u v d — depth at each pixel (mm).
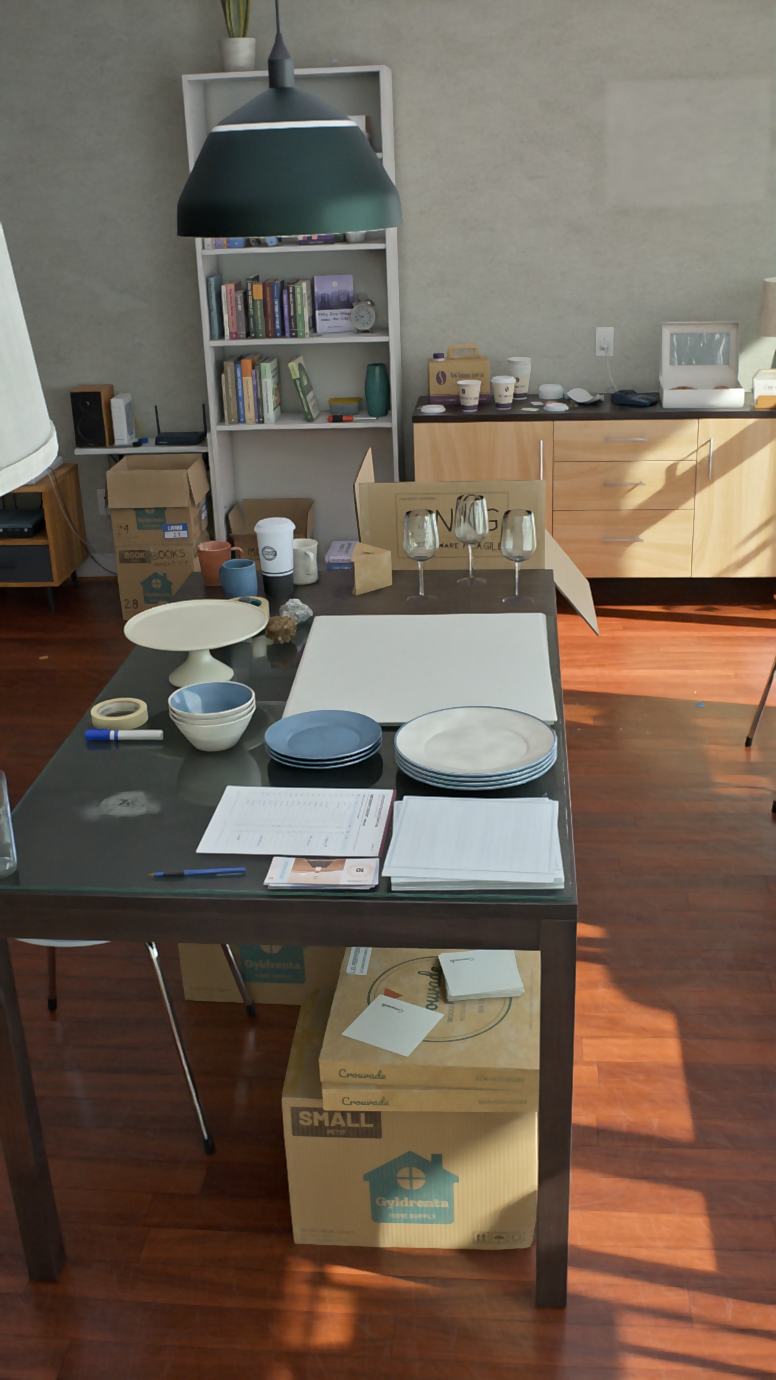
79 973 3048
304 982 2879
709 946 3056
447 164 5075
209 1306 2145
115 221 5270
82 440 5412
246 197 2037
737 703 4342
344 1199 2214
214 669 2600
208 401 5518
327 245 4937
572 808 3710
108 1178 2428
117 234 5289
